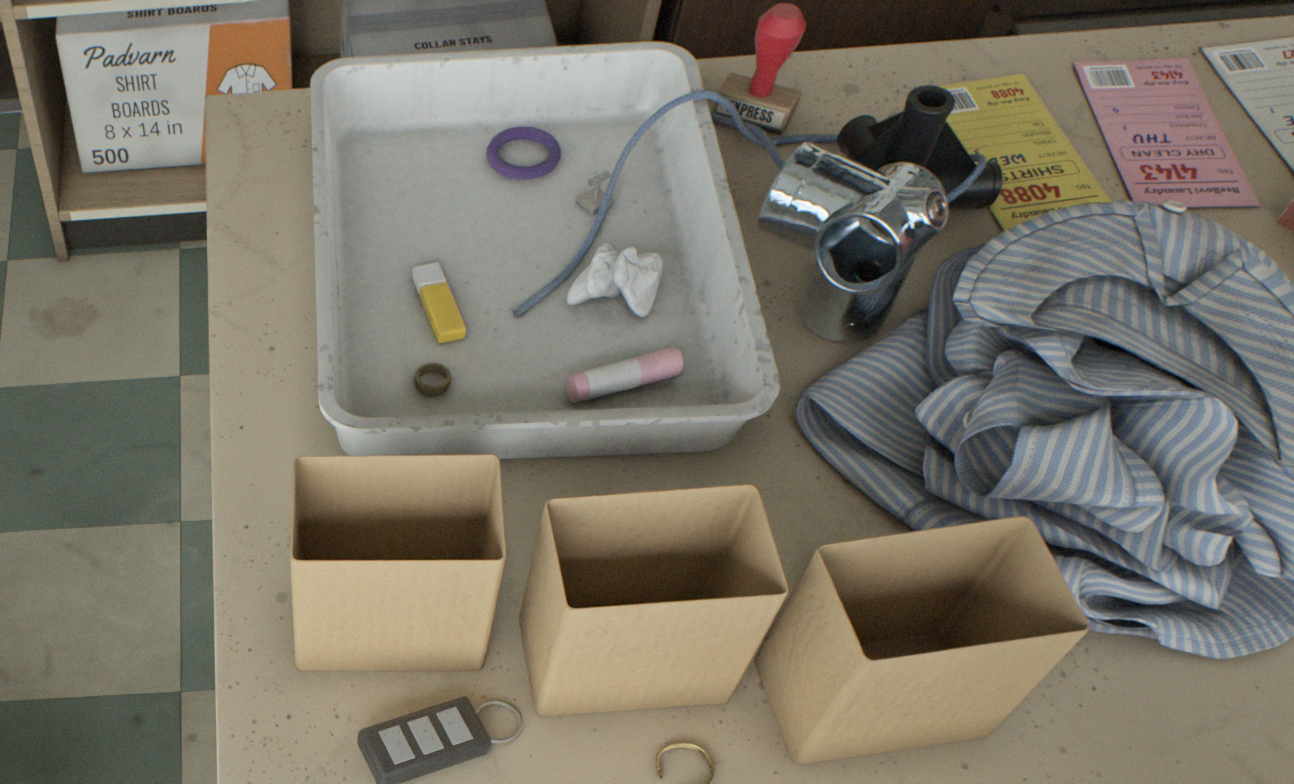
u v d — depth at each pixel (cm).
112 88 199.1
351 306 78.3
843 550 57.0
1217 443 58.0
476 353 75.8
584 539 61.3
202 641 178.4
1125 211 64.2
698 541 61.9
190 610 181.0
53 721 173.6
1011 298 62.4
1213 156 80.2
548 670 60.4
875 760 61.8
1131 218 64.2
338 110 84.9
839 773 61.6
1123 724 61.9
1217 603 62.2
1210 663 63.2
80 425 199.1
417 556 67.2
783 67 87.1
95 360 205.7
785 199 70.5
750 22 184.7
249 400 75.5
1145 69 84.4
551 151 82.8
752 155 83.0
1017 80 84.7
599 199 80.8
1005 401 62.1
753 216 80.3
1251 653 63.3
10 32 181.6
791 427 72.0
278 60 195.8
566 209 81.2
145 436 197.2
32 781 169.3
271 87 199.7
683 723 63.4
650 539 61.6
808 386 73.4
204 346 205.7
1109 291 62.7
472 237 80.5
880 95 85.1
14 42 182.9
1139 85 83.8
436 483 62.0
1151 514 59.3
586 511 59.4
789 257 78.4
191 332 207.4
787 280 77.5
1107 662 63.6
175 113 203.0
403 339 76.7
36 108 193.5
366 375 75.5
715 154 76.6
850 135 80.5
